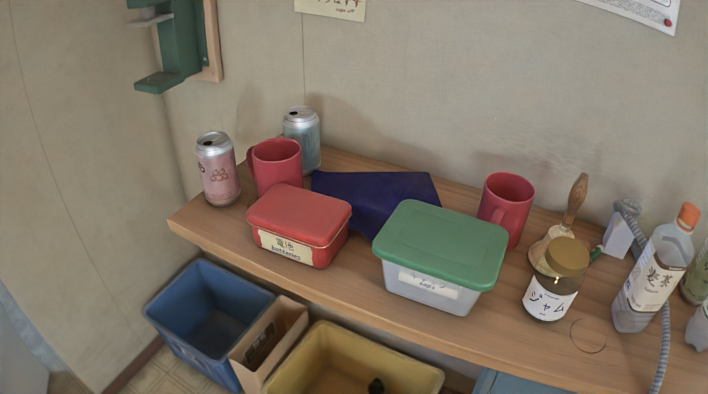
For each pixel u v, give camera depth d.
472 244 0.474
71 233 0.863
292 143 0.673
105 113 0.883
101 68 0.827
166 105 1.061
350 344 1.140
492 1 0.540
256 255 0.582
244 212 0.665
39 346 1.167
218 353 1.287
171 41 0.784
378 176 0.755
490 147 0.676
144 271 1.153
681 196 0.516
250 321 1.373
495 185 0.607
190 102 1.000
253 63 0.829
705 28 0.365
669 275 0.360
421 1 0.596
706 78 0.402
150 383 1.149
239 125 0.952
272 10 0.735
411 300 0.515
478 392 0.615
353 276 0.552
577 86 0.541
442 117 0.692
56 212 0.805
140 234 1.108
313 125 0.700
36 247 0.758
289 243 0.553
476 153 0.696
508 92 0.608
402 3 0.613
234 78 0.879
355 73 0.729
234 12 0.779
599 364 0.402
